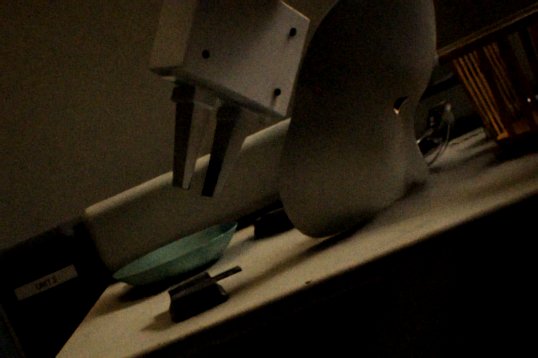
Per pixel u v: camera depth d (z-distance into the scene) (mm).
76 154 1405
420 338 1451
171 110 1384
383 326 1449
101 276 719
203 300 391
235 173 685
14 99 1390
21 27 1366
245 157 682
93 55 1370
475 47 428
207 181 583
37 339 716
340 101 401
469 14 1338
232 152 579
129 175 1409
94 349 420
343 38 398
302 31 585
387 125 417
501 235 1408
